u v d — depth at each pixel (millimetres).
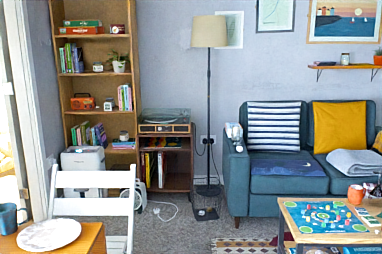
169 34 3135
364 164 2491
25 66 2510
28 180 2755
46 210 2815
